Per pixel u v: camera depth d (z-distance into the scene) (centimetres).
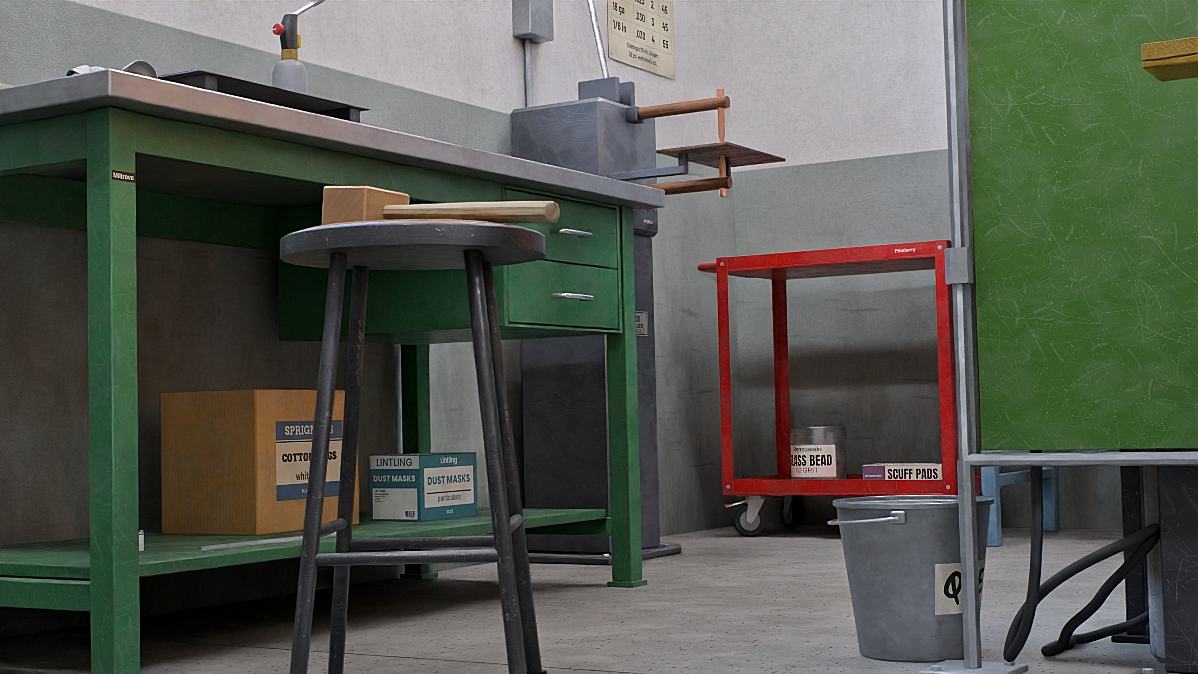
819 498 543.1
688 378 528.2
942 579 242.1
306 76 339.0
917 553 241.7
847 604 318.1
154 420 331.2
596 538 422.6
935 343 524.2
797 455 500.3
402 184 297.2
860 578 247.5
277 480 309.8
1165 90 219.5
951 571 242.4
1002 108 230.9
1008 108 230.5
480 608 326.2
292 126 263.3
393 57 404.0
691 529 525.1
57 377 310.8
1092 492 497.3
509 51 448.2
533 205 208.3
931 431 524.0
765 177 557.0
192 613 329.6
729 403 497.4
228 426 308.5
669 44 526.8
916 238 528.6
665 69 523.7
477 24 435.7
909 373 528.4
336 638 228.4
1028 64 229.2
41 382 307.5
